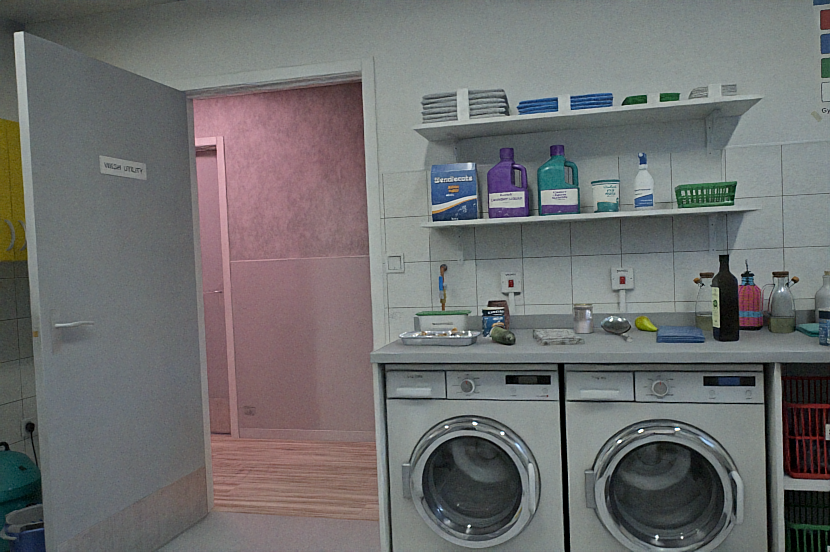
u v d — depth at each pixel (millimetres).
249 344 4543
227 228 4536
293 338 4462
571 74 2690
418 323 2862
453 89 2809
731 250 2571
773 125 2521
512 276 2759
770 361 1945
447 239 2838
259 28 3009
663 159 2616
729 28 2542
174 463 2938
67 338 2372
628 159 2647
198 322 3206
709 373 2048
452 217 2677
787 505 2454
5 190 2845
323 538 2879
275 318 4487
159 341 2864
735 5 2534
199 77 3079
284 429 4504
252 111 4466
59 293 2343
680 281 2620
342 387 4392
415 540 2311
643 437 2062
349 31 2908
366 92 2888
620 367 2113
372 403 4347
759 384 2015
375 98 2887
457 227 2707
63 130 2383
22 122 2244
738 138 2552
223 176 4525
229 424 4700
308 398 4455
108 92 2609
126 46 3178
